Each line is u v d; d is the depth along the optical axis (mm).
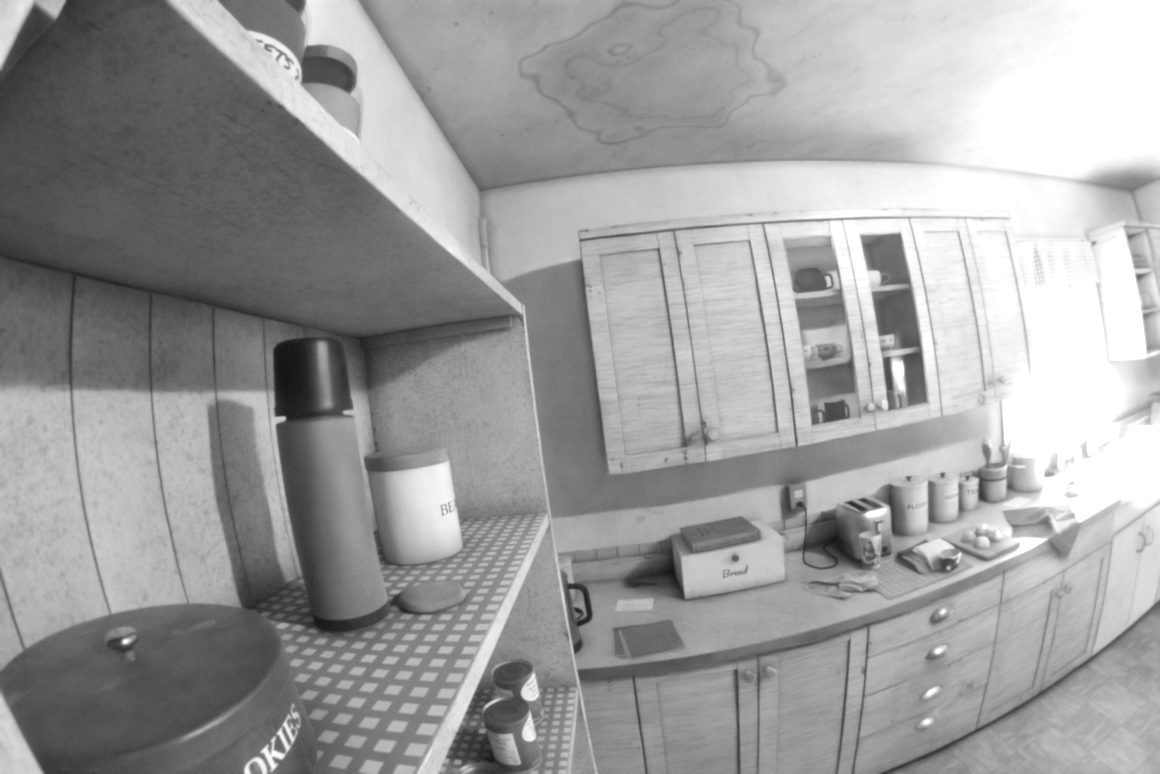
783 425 1440
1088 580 1113
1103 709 829
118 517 234
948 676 1100
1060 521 1164
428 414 744
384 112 892
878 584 1218
